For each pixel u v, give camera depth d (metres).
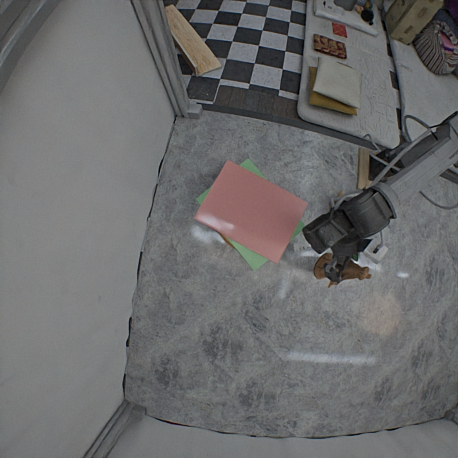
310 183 0.674
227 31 1.716
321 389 0.612
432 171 0.267
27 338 0.225
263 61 1.679
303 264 0.652
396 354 0.620
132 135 0.464
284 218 0.539
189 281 0.646
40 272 0.258
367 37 1.640
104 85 0.309
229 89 1.642
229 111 0.699
